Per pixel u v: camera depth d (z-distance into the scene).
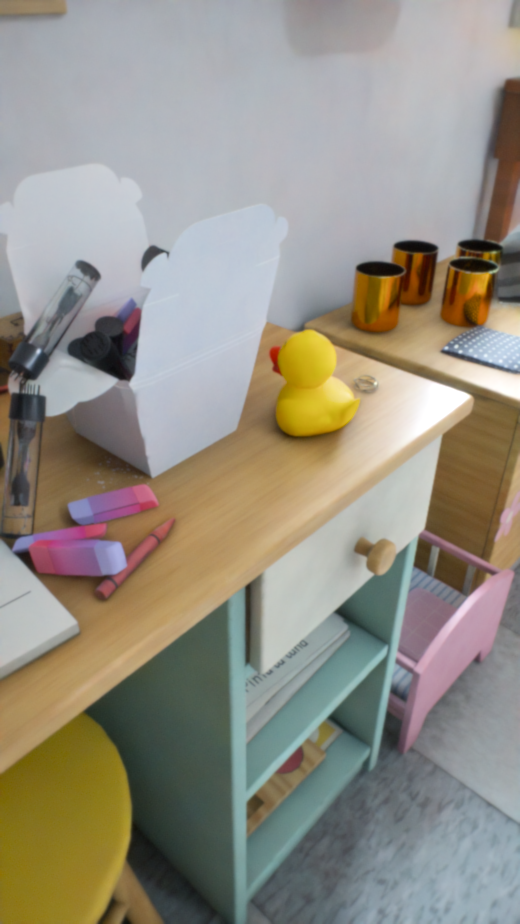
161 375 0.454
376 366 0.666
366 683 0.853
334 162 1.099
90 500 0.475
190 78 0.834
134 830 0.871
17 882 0.513
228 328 0.482
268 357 0.681
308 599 0.536
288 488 0.503
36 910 0.497
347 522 0.534
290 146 1.010
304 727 0.701
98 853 0.530
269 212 0.439
